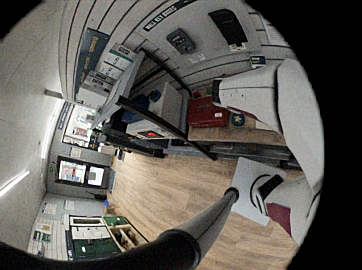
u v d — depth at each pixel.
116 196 3.231
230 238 0.735
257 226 0.516
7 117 0.375
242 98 0.083
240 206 0.336
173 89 0.677
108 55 0.429
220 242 0.813
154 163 2.194
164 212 1.695
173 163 1.812
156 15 0.193
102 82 0.711
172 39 0.303
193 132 0.674
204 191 1.260
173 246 0.057
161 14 0.182
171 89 0.664
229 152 0.779
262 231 0.426
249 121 0.367
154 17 0.207
